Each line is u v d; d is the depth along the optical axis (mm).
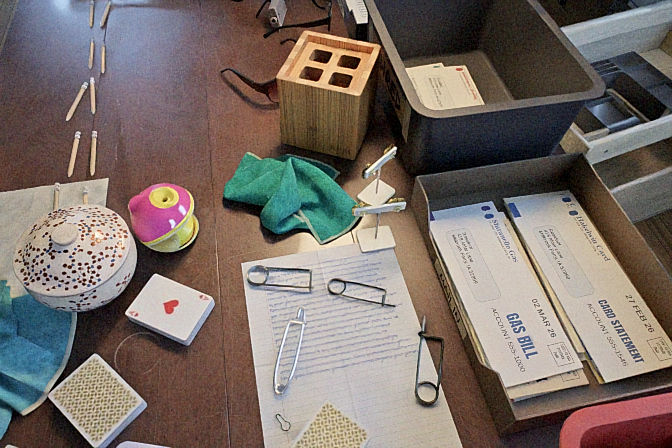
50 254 547
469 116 654
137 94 872
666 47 1668
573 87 718
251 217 716
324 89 691
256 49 957
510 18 853
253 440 536
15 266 553
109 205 724
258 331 611
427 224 670
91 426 526
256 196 707
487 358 578
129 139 806
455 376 582
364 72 712
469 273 645
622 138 1149
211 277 655
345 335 610
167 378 575
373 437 540
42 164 770
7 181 748
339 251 683
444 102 860
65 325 608
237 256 676
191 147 797
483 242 675
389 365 588
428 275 663
